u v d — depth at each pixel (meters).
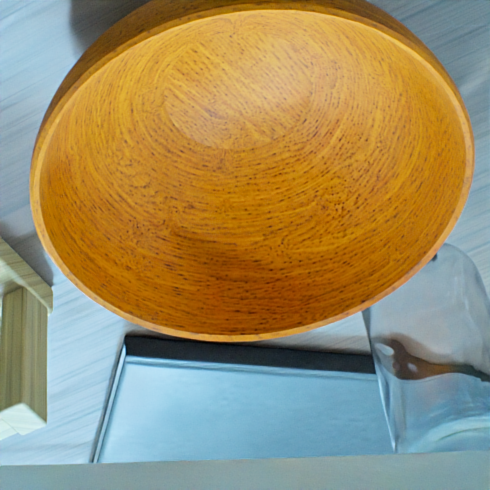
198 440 0.465
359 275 0.359
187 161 0.363
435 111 0.326
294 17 0.327
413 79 0.325
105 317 0.425
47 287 0.407
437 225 0.339
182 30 0.327
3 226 0.388
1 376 0.369
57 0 0.330
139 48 0.325
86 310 0.421
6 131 0.361
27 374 0.367
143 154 0.355
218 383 0.442
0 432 0.367
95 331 0.429
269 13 0.326
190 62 0.341
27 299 0.389
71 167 0.334
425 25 0.350
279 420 0.462
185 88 0.347
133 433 0.458
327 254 0.366
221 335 0.358
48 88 0.351
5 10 0.331
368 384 0.452
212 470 0.055
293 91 0.352
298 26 0.331
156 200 0.362
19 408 0.358
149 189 0.360
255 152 0.366
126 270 0.353
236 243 0.370
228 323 0.360
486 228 0.414
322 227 0.367
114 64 0.323
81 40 0.341
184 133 0.359
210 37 0.335
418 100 0.331
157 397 0.444
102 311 0.422
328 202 0.366
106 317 0.425
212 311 0.361
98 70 0.283
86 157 0.339
